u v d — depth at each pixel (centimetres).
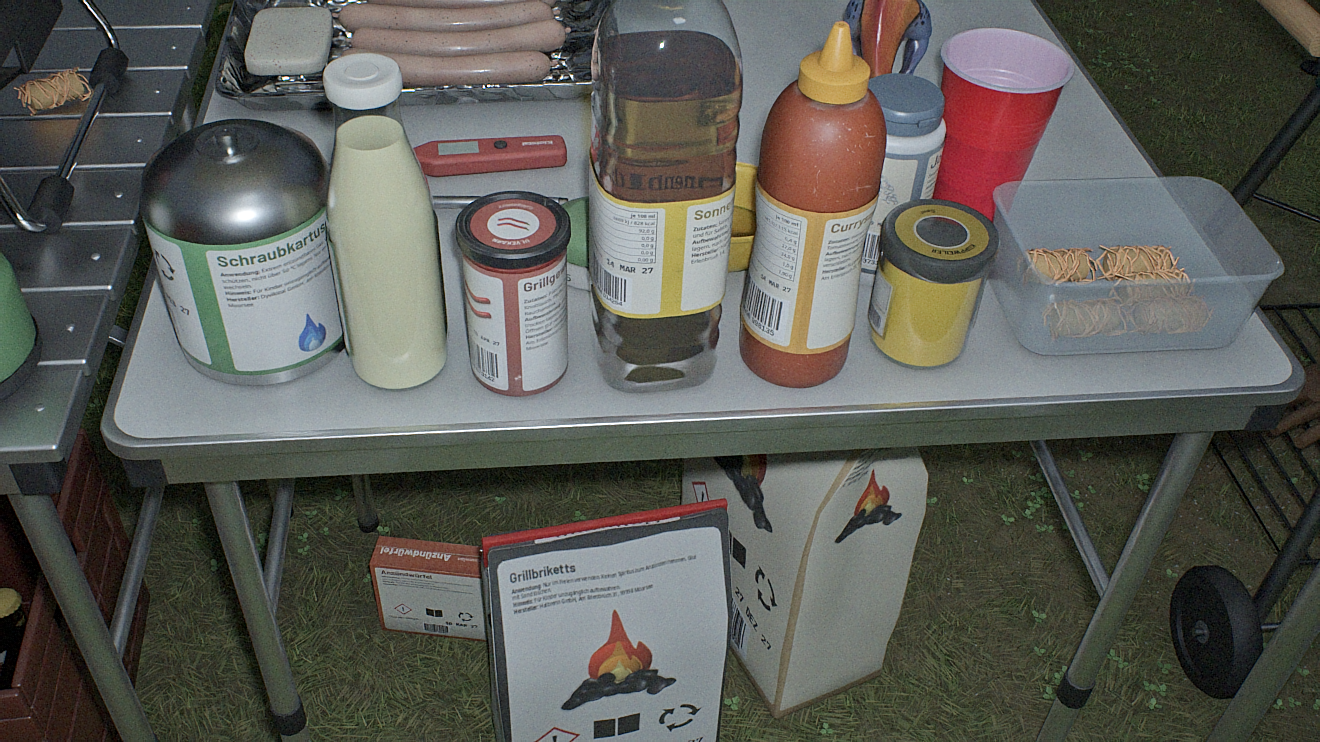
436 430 74.0
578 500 163.4
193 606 148.9
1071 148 100.0
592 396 76.7
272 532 101.6
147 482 75.2
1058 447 173.7
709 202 67.5
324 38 105.2
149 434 73.1
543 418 75.2
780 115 67.2
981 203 89.1
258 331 73.2
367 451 75.6
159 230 69.5
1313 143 236.5
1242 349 82.1
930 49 111.6
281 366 75.4
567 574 111.5
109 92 100.8
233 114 99.6
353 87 63.4
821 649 134.0
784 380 77.1
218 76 98.9
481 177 94.1
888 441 79.7
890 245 74.9
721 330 81.8
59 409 74.4
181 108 106.9
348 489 163.5
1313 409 152.5
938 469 169.8
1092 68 255.5
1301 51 264.2
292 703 100.8
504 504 162.5
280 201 69.2
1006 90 81.4
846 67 65.4
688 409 76.2
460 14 107.2
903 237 75.2
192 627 146.7
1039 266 84.4
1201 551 160.5
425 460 76.6
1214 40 266.6
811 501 118.0
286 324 73.6
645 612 114.0
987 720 140.9
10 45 82.8
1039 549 159.8
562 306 73.6
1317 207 220.4
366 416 74.8
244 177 68.9
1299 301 199.3
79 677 122.8
